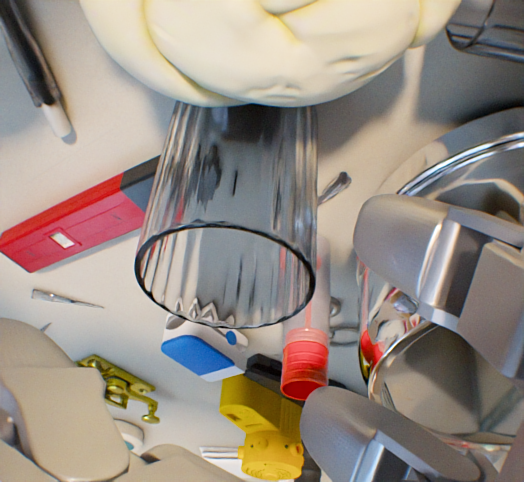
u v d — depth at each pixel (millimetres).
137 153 308
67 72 265
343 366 483
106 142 302
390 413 163
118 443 70
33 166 320
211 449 664
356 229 160
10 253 366
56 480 61
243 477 699
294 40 154
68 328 469
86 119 290
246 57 157
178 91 184
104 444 69
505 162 233
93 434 70
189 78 181
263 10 144
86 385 81
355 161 300
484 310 114
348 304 409
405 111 270
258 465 514
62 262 395
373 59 163
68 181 329
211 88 175
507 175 227
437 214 137
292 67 161
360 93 264
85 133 298
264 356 477
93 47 253
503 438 340
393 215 146
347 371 489
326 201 327
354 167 303
